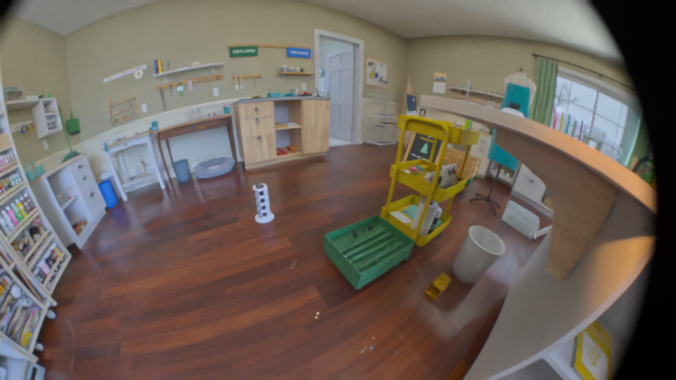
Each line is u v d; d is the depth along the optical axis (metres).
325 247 0.970
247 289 0.877
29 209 0.408
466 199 1.599
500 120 0.174
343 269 0.846
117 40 1.034
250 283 0.909
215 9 1.432
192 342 0.607
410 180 0.864
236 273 0.964
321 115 2.403
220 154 2.561
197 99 2.021
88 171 1.224
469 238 0.743
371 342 0.621
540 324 0.171
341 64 3.047
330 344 0.634
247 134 2.105
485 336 0.493
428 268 0.918
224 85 2.089
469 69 1.938
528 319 0.241
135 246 1.105
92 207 1.253
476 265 0.693
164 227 1.320
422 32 2.195
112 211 1.574
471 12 0.996
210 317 0.726
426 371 0.464
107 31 0.876
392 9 1.691
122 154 1.816
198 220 1.404
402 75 3.215
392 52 2.817
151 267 0.951
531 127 0.129
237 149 2.646
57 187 0.870
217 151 2.518
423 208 0.847
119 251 1.040
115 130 1.609
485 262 0.649
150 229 1.294
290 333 0.683
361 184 1.897
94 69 1.050
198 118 2.072
